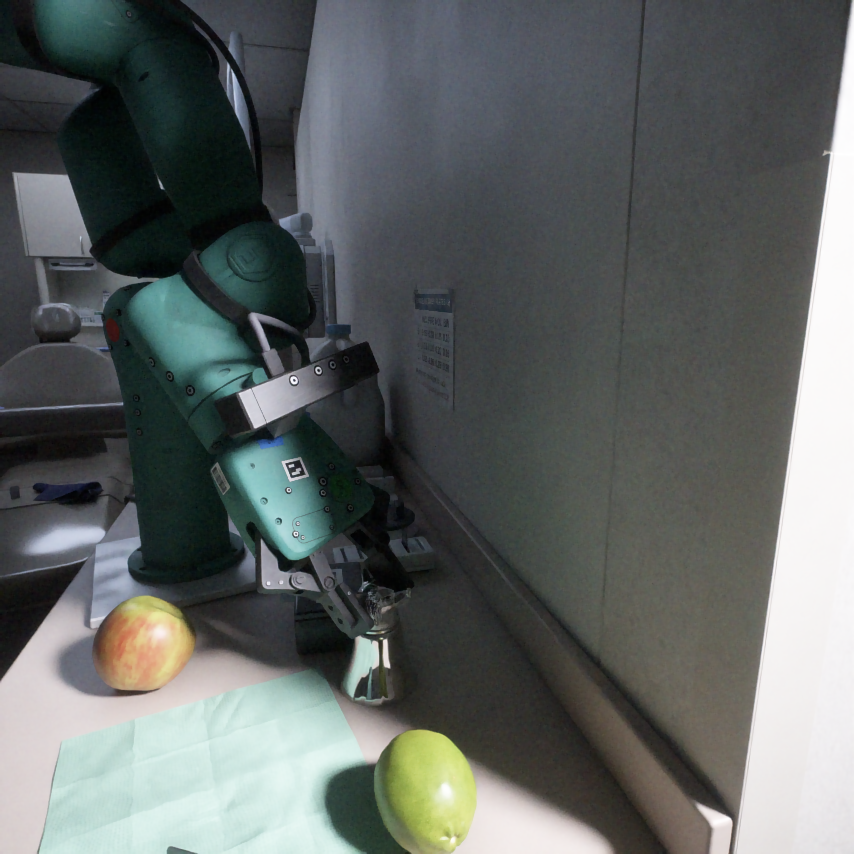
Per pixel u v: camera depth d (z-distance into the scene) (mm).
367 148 1184
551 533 466
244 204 536
